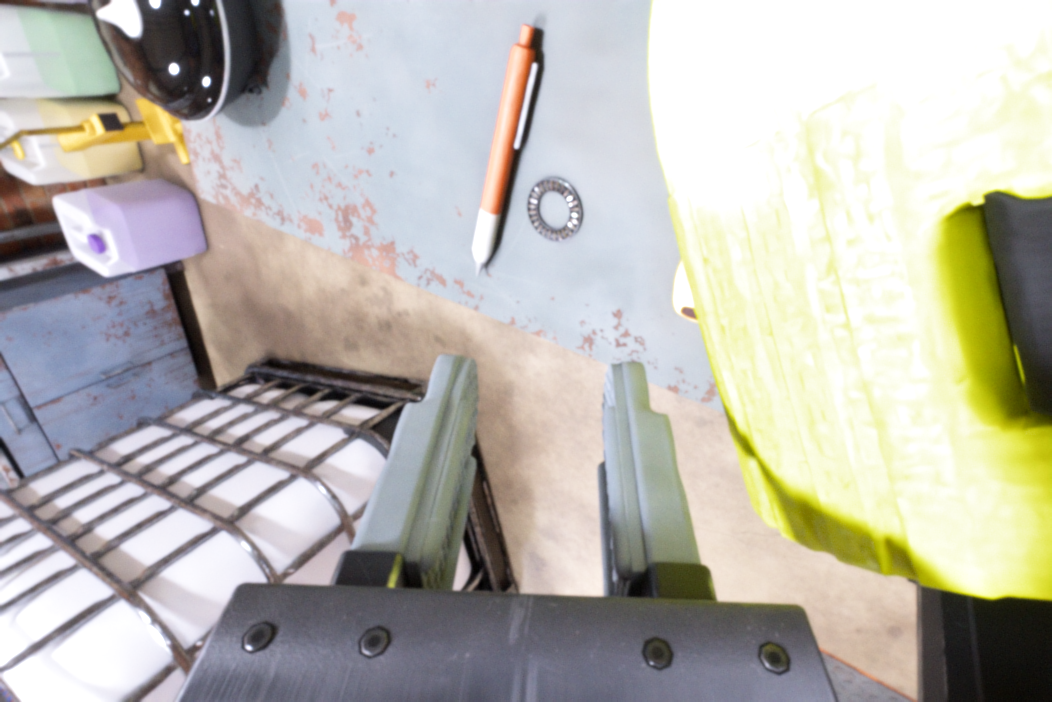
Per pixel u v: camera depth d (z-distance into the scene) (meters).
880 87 0.088
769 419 0.127
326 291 1.922
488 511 1.980
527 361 1.548
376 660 0.078
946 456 0.095
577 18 0.240
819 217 0.102
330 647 0.080
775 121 0.103
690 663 0.079
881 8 0.085
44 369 2.075
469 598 0.086
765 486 0.141
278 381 2.080
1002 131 0.080
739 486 1.347
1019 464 0.090
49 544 1.346
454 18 0.272
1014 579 0.095
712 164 0.120
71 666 1.005
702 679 0.078
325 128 0.354
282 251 1.960
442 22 0.276
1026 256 0.081
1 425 2.023
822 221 0.101
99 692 1.006
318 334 2.072
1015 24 0.076
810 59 0.094
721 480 1.368
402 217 0.351
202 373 2.830
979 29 0.078
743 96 0.107
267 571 1.219
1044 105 0.077
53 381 2.116
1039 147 0.078
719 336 0.140
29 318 1.977
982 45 0.078
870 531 0.111
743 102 0.108
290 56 0.342
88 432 2.296
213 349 2.631
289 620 0.083
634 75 0.238
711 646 0.081
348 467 1.482
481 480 1.896
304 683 0.075
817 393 0.112
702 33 0.112
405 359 1.849
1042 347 0.083
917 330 0.093
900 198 0.090
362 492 1.473
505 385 1.640
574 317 0.313
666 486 0.118
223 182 0.442
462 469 0.147
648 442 0.129
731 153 0.114
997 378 0.093
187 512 1.365
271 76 0.359
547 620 0.084
